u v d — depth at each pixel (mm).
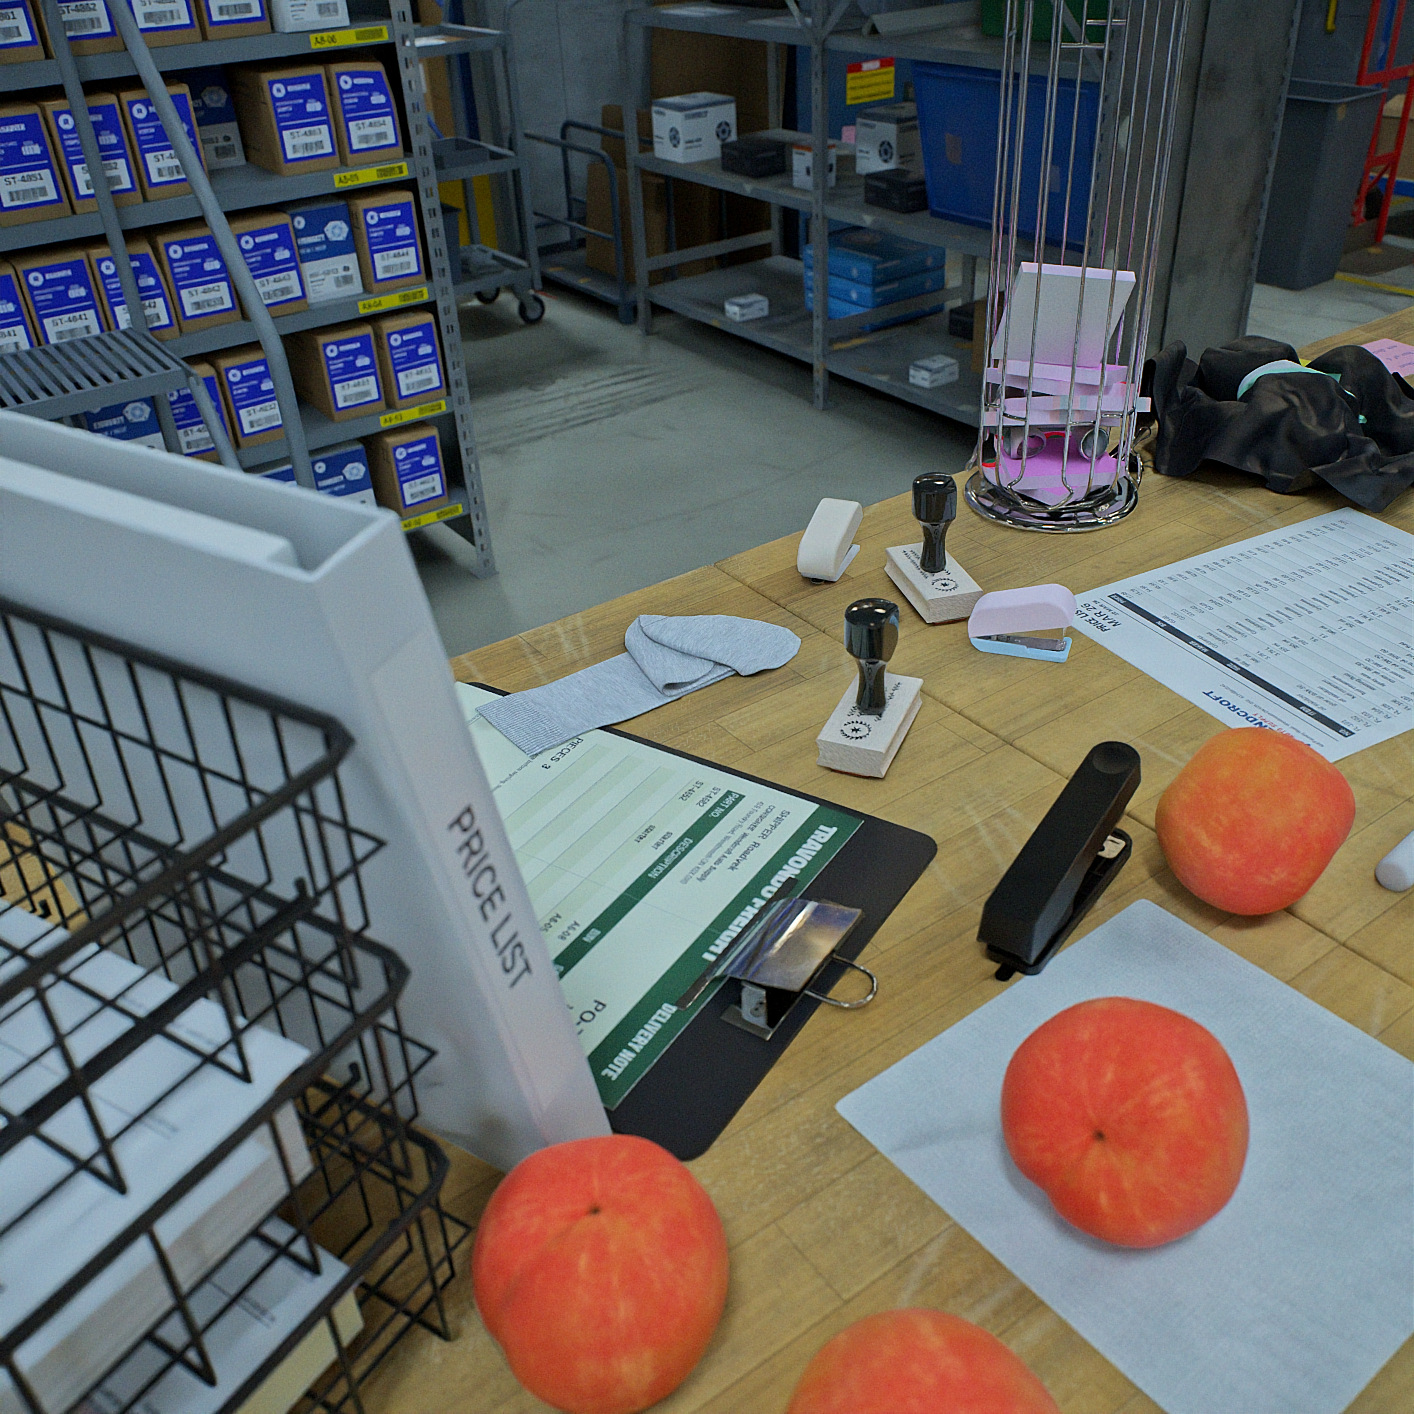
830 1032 575
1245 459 990
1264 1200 495
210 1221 379
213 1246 383
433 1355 460
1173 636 835
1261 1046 557
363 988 473
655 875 661
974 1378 363
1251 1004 576
